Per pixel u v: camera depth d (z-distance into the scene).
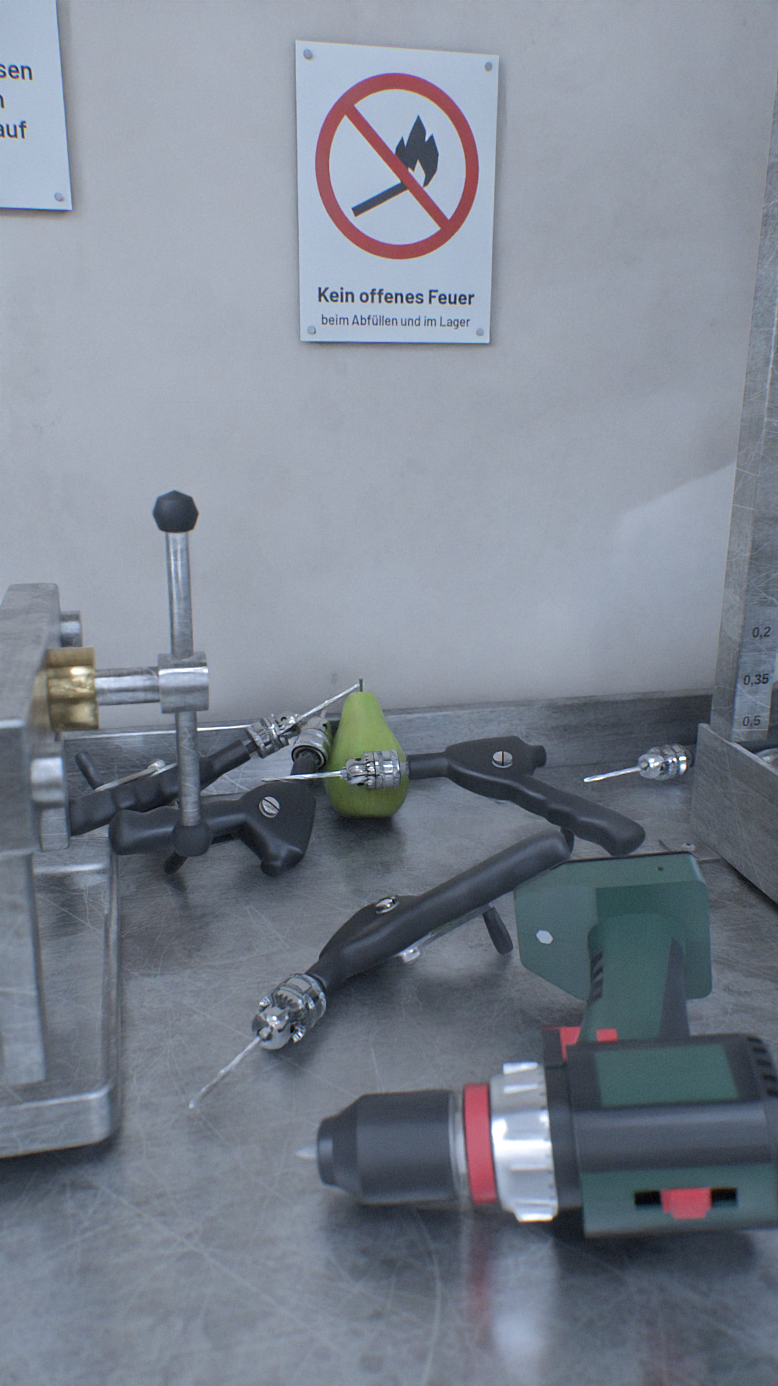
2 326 0.789
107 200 0.781
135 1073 0.564
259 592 0.889
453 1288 0.438
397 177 0.817
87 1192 0.485
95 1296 0.433
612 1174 0.430
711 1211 0.432
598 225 0.868
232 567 0.877
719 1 0.841
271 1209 0.477
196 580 0.874
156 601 0.871
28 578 0.843
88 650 0.565
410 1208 0.478
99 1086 0.531
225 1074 0.540
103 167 0.775
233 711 0.912
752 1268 0.449
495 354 0.878
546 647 0.963
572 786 0.936
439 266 0.843
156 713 0.897
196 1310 0.427
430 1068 0.569
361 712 0.856
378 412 0.869
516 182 0.844
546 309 0.877
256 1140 0.517
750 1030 0.604
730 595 0.766
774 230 0.691
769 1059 0.453
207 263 0.808
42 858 0.737
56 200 0.769
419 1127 0.459
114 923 0.629
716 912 0.730
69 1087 0.530
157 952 0.675
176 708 0.576
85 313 0.799
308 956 0.672
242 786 0.912
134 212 0.787
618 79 0.840
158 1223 0.469
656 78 0.846
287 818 0.784
